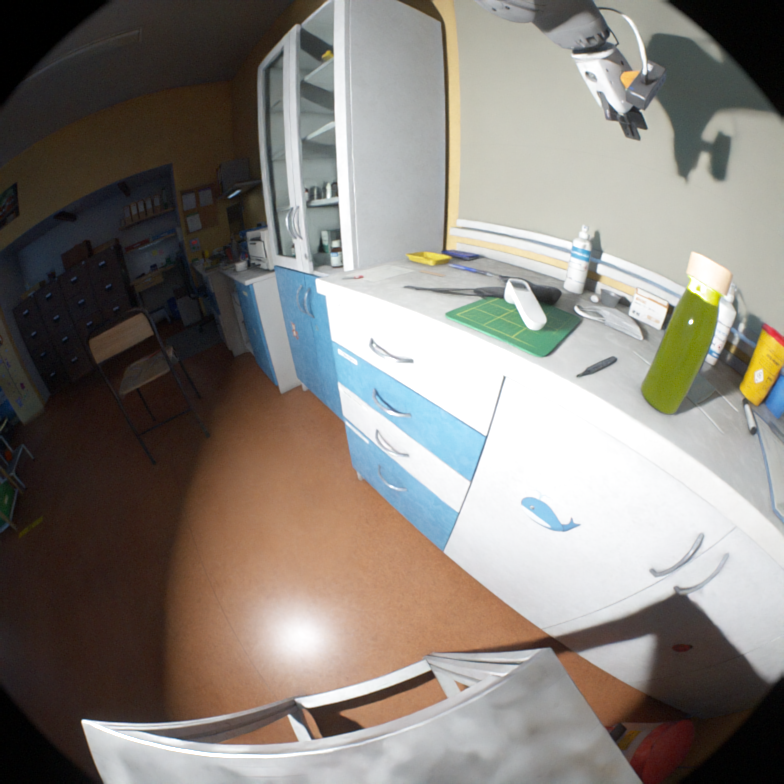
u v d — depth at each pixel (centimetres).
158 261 270.6
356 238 70.8
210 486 113.4
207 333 253.1
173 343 243.1
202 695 41.2
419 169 69.9
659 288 45.3
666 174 28.4
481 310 44.4
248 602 74.4
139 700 27.6
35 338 137.2
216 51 74.1
